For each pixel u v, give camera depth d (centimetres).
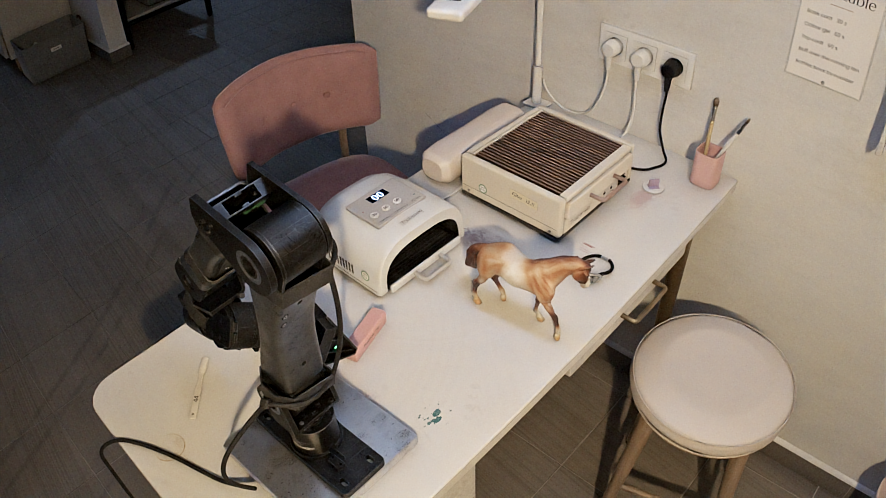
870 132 112.7
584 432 181.2
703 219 128.1
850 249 127.5
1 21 344.1
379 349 105.7
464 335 107.6
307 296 69.8
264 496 86.5
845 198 123.0
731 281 153.7
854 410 145.2
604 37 142.4
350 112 183.8
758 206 138.6
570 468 172.9
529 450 177.5
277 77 169.2
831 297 136.1
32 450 174.9
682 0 126.3
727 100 131.2
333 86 178.4
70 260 237.8
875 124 111.2
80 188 272.6
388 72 200.6
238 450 89.9
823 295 137.4
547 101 160.5
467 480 98.3
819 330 142.4
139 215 257.0
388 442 91.0
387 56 197.0
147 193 267.8
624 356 192.4
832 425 152.1
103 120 316.1
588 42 147.3
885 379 135.1
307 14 401.7
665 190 134.7
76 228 252.1
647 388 127.3
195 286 81.4
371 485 87.6
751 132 131.0
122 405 97.3
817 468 160.8
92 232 249.9
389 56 196.4
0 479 166.6
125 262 236.3
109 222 254.2
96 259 237.8
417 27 182.0
